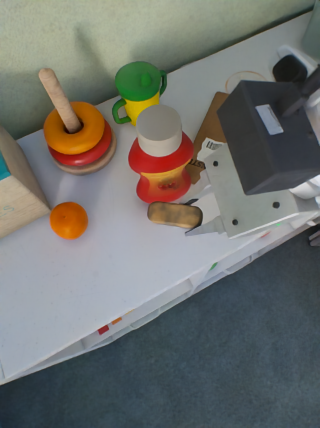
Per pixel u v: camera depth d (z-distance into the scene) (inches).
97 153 18.21
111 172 19.30
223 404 38.89
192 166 19.05
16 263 17.19
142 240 17.45
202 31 21.72
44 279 16.77
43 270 16.97
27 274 16.92
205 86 21.81
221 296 44.12
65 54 17.92
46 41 16.69
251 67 22.37
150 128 11.85
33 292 16.51
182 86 21.89
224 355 41.09
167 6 18.59
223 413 38.51
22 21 15.22
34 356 15.27
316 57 22.53
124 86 17.32
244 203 10.64
